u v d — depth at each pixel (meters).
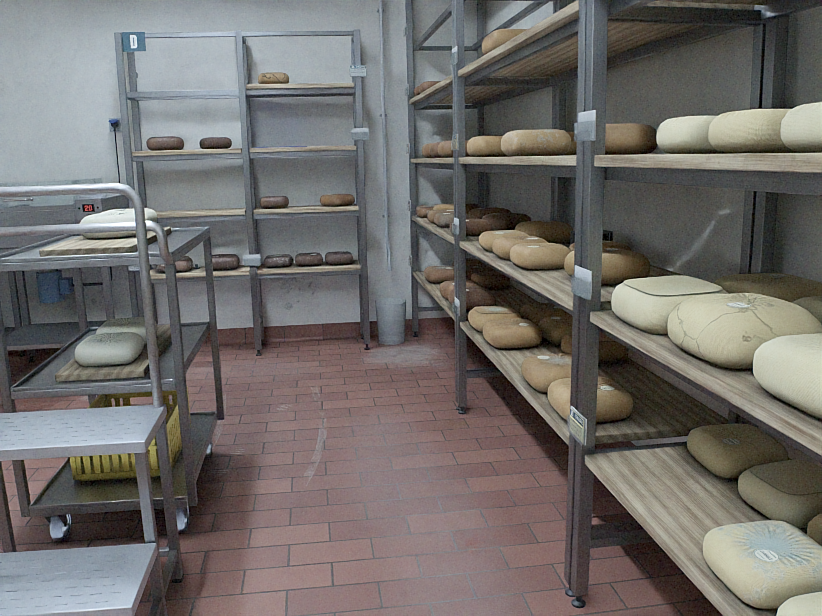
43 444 1.543
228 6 3.984
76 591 1.417
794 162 0.866
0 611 1.347
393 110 4.228
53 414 1.733
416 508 2.265
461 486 2.411
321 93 3.884
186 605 1.775
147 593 1.827
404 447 2.751
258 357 4.063
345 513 2.242
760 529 1.145
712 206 1.912
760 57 1.562
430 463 2.600
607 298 1.701
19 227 1.754
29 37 3.870
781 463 1.396
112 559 1.536
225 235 4.242
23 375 3.792
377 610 1.747
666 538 1.261
